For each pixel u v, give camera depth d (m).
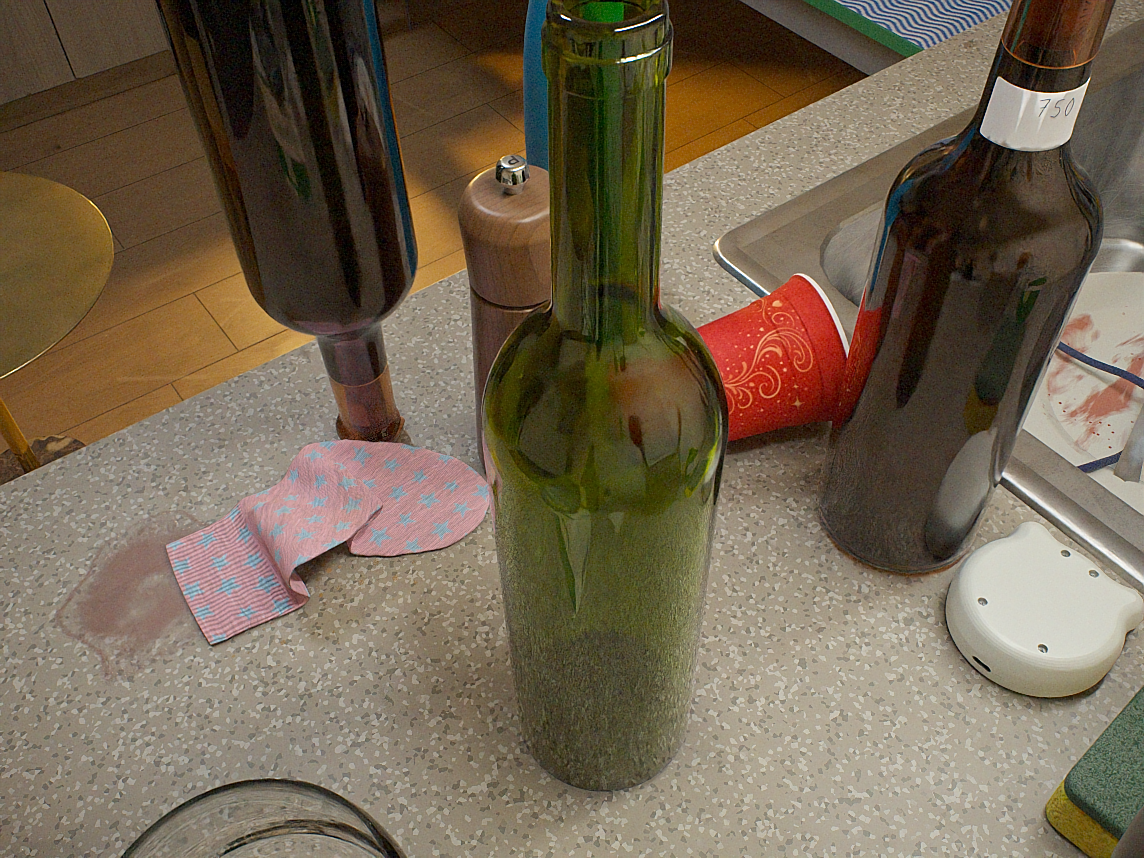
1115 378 0.811
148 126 2.399
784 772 0.467
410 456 0.576
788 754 0.472
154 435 0.598
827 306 0.540
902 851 0.445
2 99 2.305
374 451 0.573
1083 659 0.472
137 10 2.357
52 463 0.586
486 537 0.549
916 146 0.750
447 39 2.616
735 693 0.491
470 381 0.620
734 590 0.526
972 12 1.124
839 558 0.537
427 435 0.594
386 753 0.476
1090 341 0.836
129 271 2.087
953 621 0.499
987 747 0.473
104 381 1.900
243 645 0.512
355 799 0.463
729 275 0.674
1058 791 0.440
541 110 0.548
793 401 0.548
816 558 0.537
